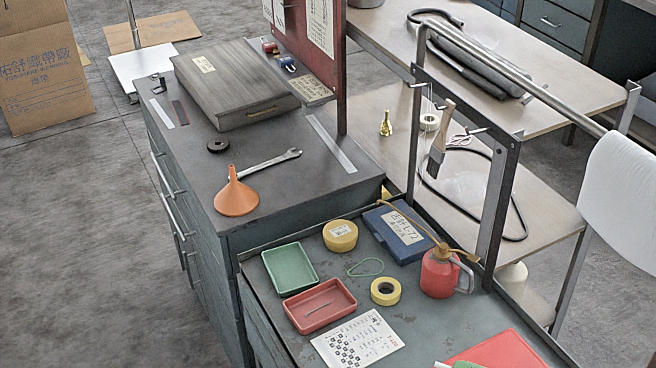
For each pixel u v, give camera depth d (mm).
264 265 1343
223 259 1507
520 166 1641
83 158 3095
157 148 2008
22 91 3150
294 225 1552
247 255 1352
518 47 1412
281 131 1744
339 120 1694
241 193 1470
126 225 2703
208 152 1671
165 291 2404
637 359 2123
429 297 1266
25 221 2731
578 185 2872
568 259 2504
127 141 3206
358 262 1346
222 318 1871
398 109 1868
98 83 3687
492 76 1250
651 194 799
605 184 866
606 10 2669
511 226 1461
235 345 1805
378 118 1831
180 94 1912
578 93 1251
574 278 1579
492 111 1202
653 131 2816
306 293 1256
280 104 1794
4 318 2303
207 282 1918
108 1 4673
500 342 1173
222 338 2032
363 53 3925
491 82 1289
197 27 4270
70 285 2432
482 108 1210
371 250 1374
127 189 2898
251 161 1637
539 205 1518
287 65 1754
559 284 2401
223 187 1554
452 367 1096
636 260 853
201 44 4064
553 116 1185
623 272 2442
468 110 1127
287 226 1542
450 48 1348
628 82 1254
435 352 1161
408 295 1271
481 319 1220
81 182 2944
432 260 1225
